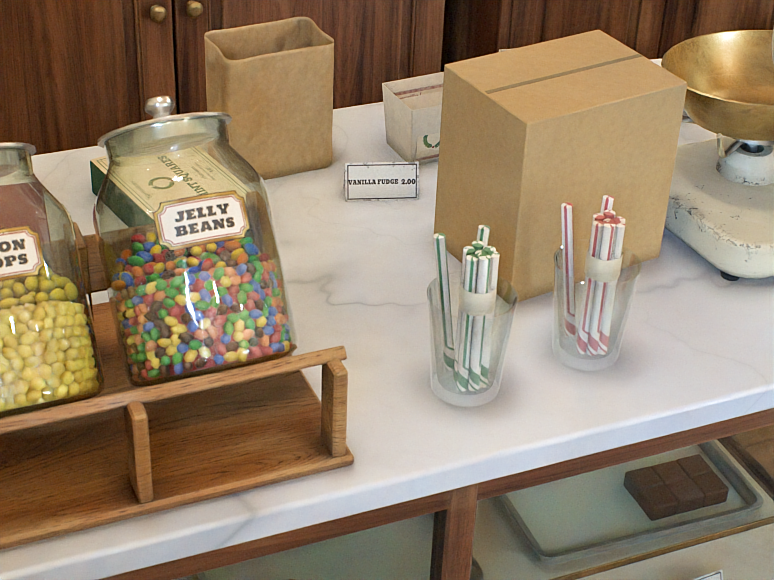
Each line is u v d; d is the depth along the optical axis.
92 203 1.592
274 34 1.644
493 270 1.259
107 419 1.271
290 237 1.549
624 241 1.500
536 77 1.428
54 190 1.612
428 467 1.253
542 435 1.294
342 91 2.970
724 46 1.606
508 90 1.402
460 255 1.515
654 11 3.012
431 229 1.573
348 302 1.453
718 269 1.529
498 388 1.347
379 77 2.987
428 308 1.450
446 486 1.266
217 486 1.205
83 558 1.151
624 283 1.500
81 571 1.156
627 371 1.376
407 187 1.619
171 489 1.200
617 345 1.410
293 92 1.604
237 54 1.636
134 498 1.189
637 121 1.422
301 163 1.656
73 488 1.197
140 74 2.778
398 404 1.323
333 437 1.228
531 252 1.436
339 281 1.484
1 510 1.172
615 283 1.335
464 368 1.311
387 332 1.414
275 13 2.820
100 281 1.291
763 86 1.618
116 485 1.201
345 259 1.518
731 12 3.095
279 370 1.192
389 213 1.598
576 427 1.305
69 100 2.750
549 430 1.300
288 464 1.231
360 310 1.443
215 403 1.295
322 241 1.545
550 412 1.321
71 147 2.802
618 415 1.321
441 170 1.503
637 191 1.472
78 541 1.163
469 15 3.005
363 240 1.550
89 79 2.743
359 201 1.616
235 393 1.307
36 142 2.769
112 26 2.705
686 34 3.089
